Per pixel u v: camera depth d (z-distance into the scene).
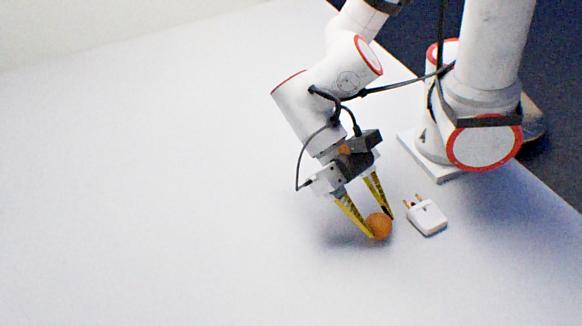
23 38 1.597
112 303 0.789
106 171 1.086
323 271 0.778
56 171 1.115
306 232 0.851
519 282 0.710
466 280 0.726
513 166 0.908
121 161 1.109
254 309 0.740
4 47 1.594
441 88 0.754
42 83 1.515
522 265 0.733
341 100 0.740
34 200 1.040
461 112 0.699
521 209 0.821
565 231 0.771
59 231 0.948
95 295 0.807
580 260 0.725
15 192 1.073
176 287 0.796
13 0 1.519
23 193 1.066
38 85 1.508
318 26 1.556
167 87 1.370
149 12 1.681
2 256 0.915
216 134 1.141
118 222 0.944
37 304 0.810
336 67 0.718
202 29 1.680
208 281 0.796
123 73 1.487
